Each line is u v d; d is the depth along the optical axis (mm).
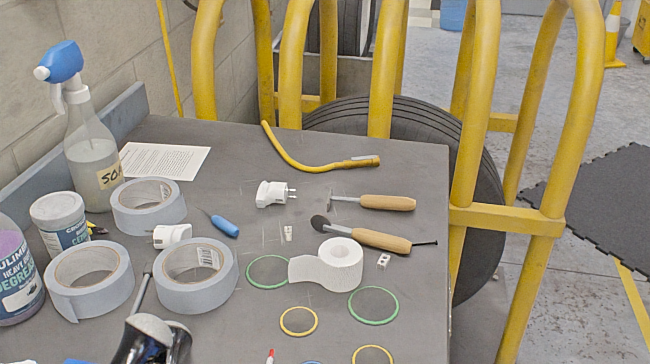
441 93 3505
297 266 757
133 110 1147
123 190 885
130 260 809
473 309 1918
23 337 685
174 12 1366
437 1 5066
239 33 1863
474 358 1739
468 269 1625
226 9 1717
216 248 766
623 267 2120
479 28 1172
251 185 982
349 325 708
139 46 1216
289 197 935
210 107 1311
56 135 969
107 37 1089
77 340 682
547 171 2715
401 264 808
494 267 1626
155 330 573
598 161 2774
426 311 730
